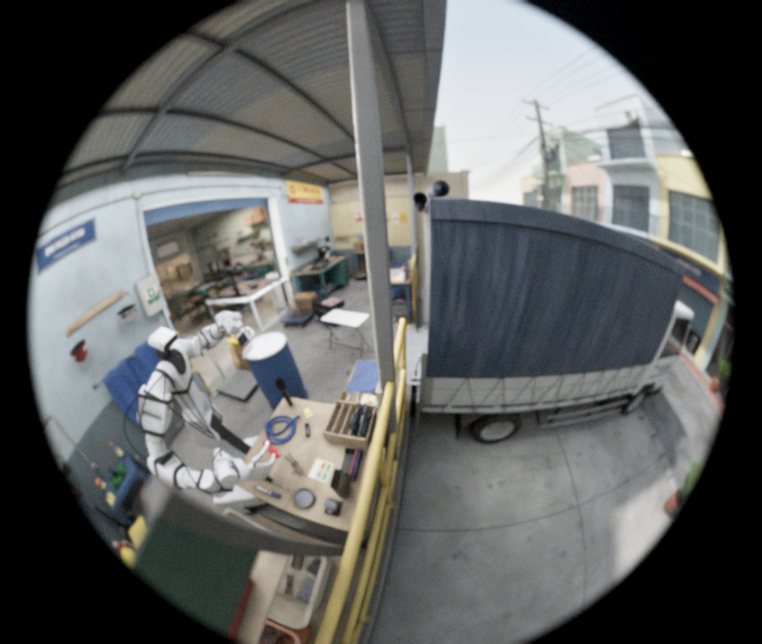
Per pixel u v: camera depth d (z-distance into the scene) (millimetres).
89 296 516
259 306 4800
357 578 574
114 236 693
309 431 905
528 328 1343
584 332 1236
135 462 719
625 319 1053
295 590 285
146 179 834
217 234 6373
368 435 832
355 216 5446
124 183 581
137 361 1044
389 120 1691
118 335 882
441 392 1828
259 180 2641
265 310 4508
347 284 5563
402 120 1560
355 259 6099
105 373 682
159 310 1334
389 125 1834
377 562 662
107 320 749
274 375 1676
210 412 820
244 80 521
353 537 354
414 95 1146
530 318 1300
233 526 122
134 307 973
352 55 291
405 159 3423
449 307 1402
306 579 348
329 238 5663
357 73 330
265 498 574
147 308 1183
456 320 1437
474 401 1835
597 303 1095
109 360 751
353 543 337
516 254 1118
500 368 1560
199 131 863
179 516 67
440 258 1248
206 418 769
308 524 955
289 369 1802
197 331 3828
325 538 837
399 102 1200
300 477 687
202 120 702
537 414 2097
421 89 1024
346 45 448
